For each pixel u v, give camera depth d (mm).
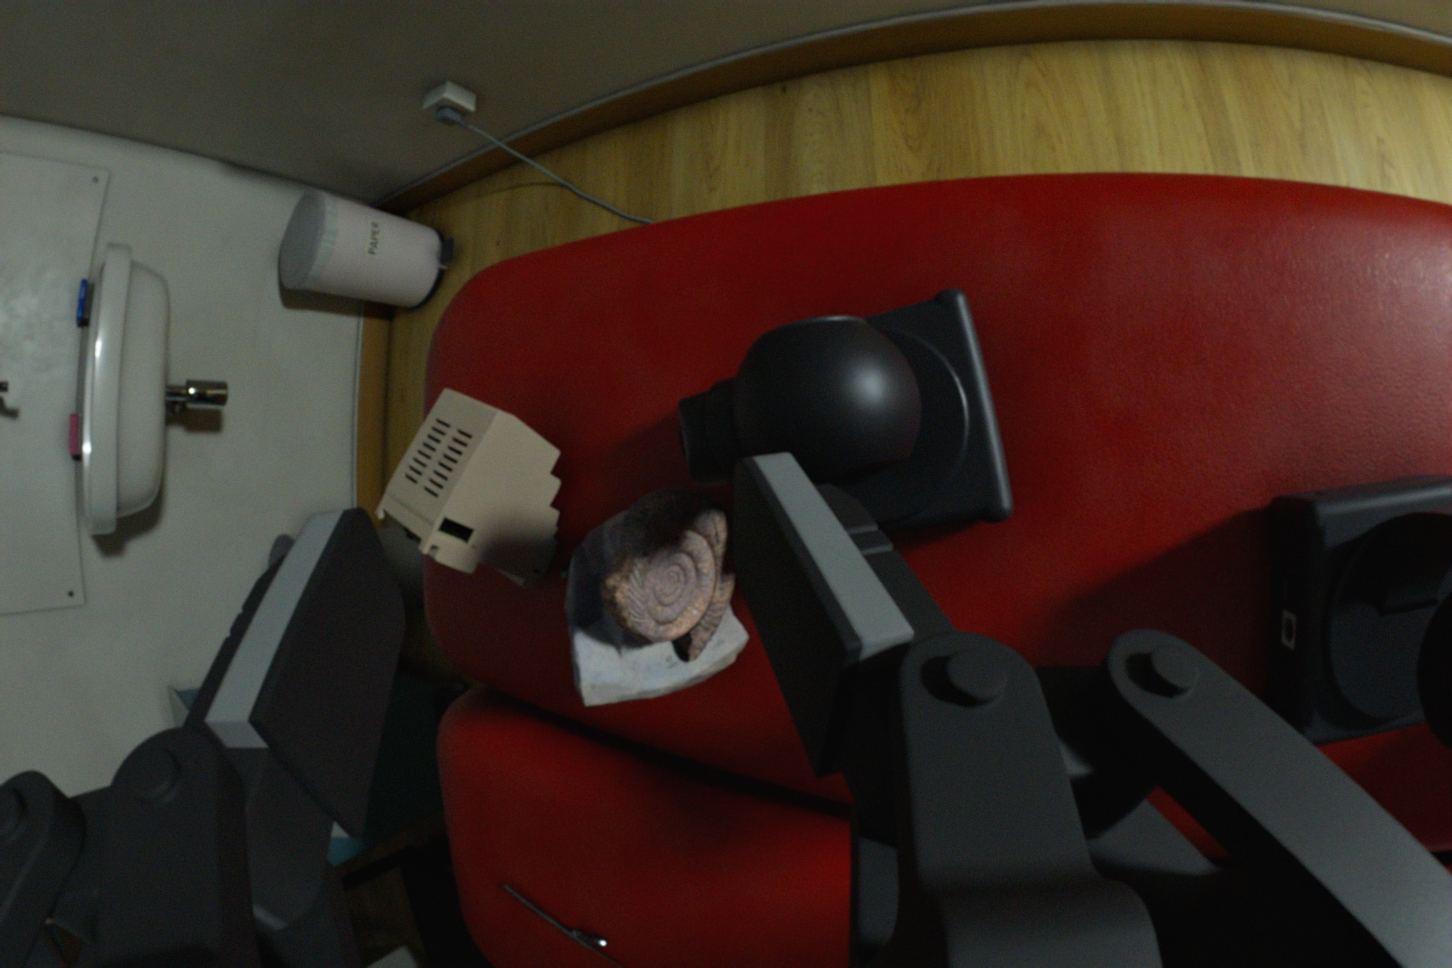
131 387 718
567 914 379
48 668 779
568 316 353
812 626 55
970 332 199
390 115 1018
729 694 303
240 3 574
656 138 1080
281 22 651
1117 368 203
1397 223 127
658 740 340
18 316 700
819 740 56
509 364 380
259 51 709
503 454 298
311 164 1176
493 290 394
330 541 62
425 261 1369
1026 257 222
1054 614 219
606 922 358
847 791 279
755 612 78
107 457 680
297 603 52
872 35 770
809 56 851
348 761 53
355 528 67
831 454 144
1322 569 131
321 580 56
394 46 788
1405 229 124
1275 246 162
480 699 459
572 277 354
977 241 233
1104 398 206
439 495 281
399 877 1772
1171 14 528
